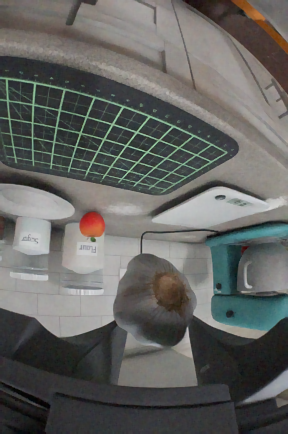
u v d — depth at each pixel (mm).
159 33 211
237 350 52
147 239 794
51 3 118
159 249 813
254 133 201
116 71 111
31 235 437
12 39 68
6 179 252
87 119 154
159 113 152
